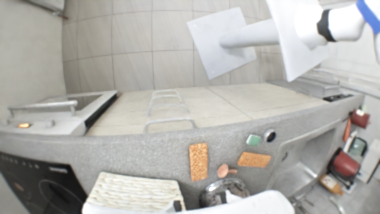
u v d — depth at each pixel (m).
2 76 0.292
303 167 0.749
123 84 1.117
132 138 0.329
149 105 0.695
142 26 1.046
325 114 0.491
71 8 0.827
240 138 0.387
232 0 1.160
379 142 0.467
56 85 0.841
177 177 0.370
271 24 0.577
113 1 0.927
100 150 0.299
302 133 0.466
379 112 0.534
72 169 0.286
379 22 0.147
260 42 0.715
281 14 0.417
